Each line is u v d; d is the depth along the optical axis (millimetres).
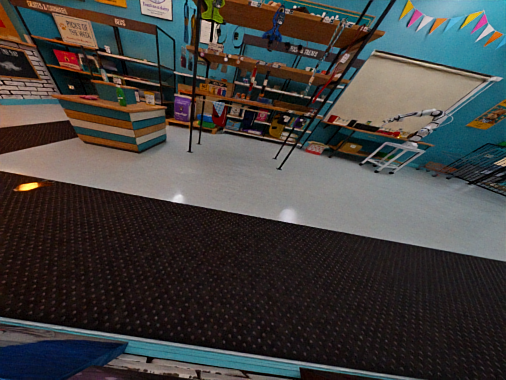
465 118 2909
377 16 2129
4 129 1619
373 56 2466
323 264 874
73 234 764
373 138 2723
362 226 1264
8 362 198
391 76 2621
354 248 1027
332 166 2611
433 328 685
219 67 2759
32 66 2462
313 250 949
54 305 532
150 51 2702
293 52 2193
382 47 2344
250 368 426
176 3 2252
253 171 1836
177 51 2660
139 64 2864
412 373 545
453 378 553
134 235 819
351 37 1182
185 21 1199
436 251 1152
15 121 1858
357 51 1138
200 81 2956
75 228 794
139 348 425
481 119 2885
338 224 1229
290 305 663
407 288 837
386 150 3559
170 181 1332
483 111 2796
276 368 438
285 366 455
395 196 1953
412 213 1628
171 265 719
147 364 349
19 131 1641
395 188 2216
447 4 1992
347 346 577
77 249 706
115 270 659
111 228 831
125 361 347
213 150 2232
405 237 1238
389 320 682
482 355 630
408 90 2735
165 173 1433
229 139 2947
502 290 942
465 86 2609
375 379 433
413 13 2076
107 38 2638
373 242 1113
